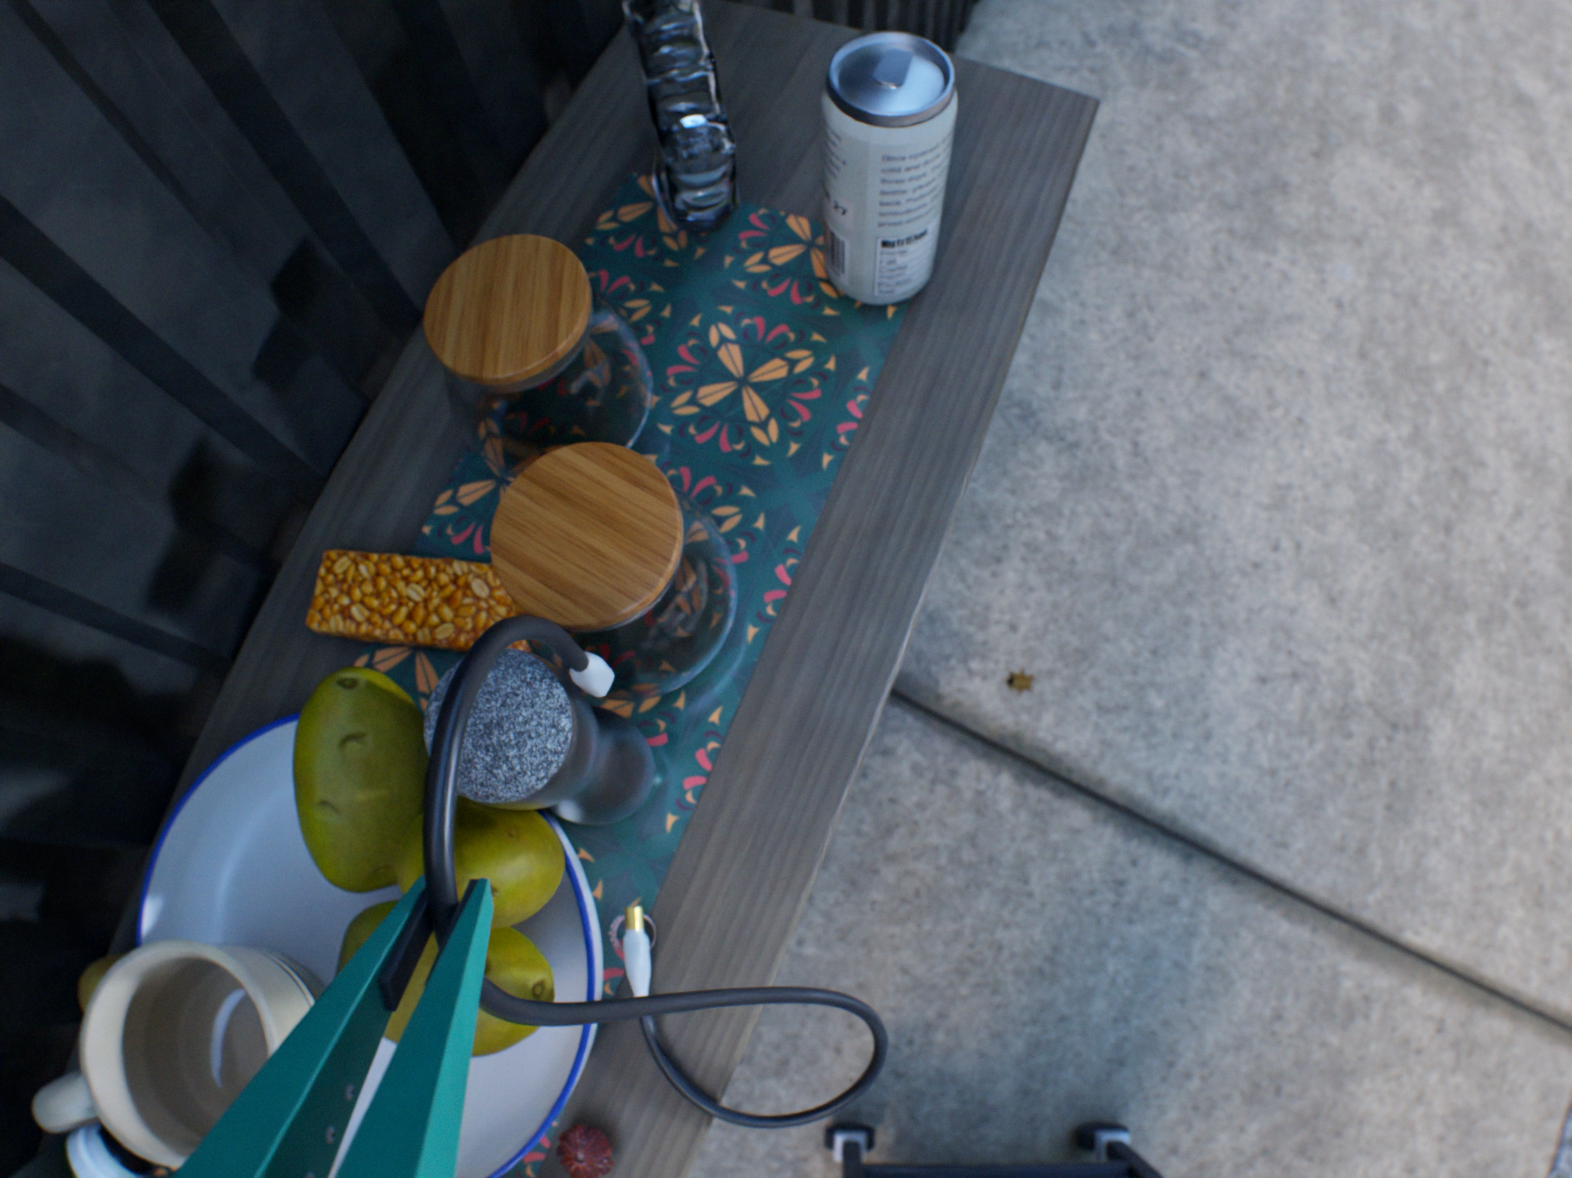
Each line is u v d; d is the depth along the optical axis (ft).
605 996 1.277
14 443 0.926
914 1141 3.866
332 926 1.290
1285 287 5.176
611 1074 1.245
